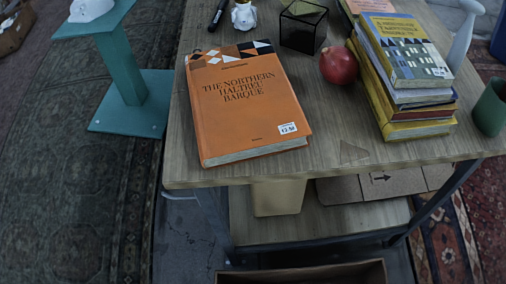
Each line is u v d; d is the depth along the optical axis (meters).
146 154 1.406
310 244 0.946
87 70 1.789
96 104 1.611
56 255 1.149
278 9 0.716
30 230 1.215
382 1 0.632
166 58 1.760
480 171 1.226
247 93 0.523
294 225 0.966
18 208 1.282
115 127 1.491
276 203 0.908
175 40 1.851
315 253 1.122
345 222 0.956
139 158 1.396
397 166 0.481
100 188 1.323
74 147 1.461
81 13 1.051
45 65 1.897
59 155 1.441
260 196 0.858
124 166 1.378
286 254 1.129
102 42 1.199
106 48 1.228
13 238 1.190
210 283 1.086
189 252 1.155
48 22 2.294
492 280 0.935
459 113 0.517
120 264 1.131
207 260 1.135
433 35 0.652
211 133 0.484
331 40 0.640
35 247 1.168
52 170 1.394
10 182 1.371
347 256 1.103
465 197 1.166
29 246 1.169
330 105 0.541
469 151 0.470
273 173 0.477
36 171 1.398
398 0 0.742
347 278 1.049
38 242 1.182
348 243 1.130
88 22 1.051
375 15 0.501
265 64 0.559
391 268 1.055
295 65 0.601
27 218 1.250
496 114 0.435
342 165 0.476
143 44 1.864
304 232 0.951
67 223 1.233
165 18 2.011
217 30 0.681
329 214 0.976
